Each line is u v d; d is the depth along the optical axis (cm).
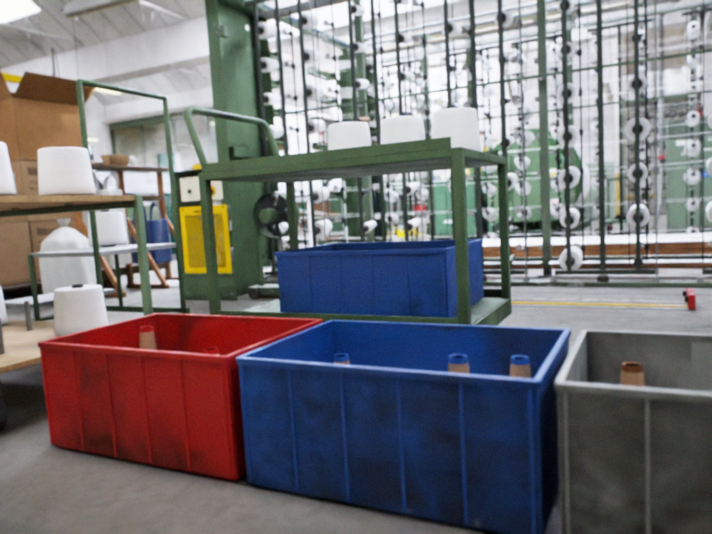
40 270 419.9
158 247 262.2
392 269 179.3
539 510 96.0
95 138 1434.2
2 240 435.5
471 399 99.0
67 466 139.3
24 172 455.2
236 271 393.5
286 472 118.3
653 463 87.4
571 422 92.1
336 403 111.1
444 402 101.3
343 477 112.4
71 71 1075.8
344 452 111.2
